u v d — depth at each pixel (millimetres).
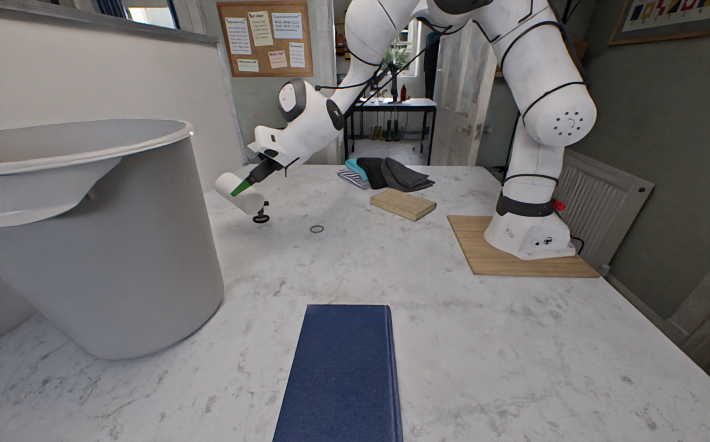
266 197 1061
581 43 1635
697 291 1129
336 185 1165
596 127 1691
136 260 379
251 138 2265
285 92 617
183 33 942
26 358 470
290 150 624
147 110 820
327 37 1870
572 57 1672
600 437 363
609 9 1612
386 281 634
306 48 1909
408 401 404
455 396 410
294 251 742
